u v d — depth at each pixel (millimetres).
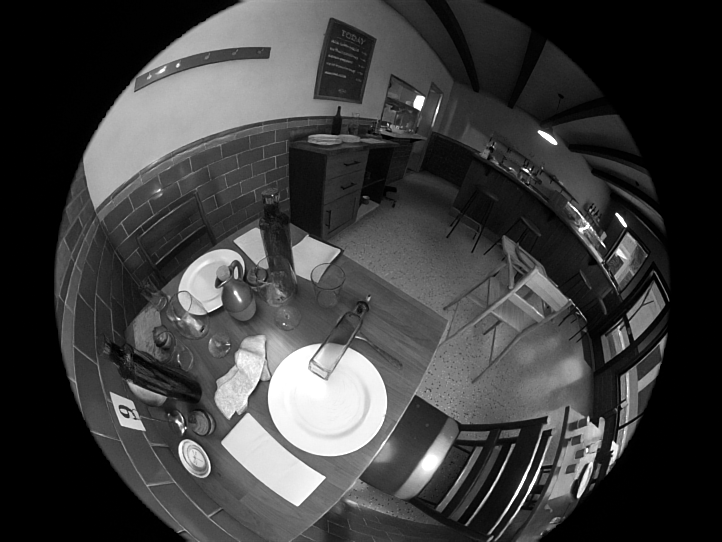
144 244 428
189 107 330
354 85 1027
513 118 1992
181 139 430
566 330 1655
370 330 474
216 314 413
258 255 552
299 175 1217
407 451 501
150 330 310
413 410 606
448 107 2705
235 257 516
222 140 654
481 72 1185
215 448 216
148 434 119
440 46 882
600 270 1243
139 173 315
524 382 1151
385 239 1940
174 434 186
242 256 547
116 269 330
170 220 523
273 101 711
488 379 1161
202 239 930
